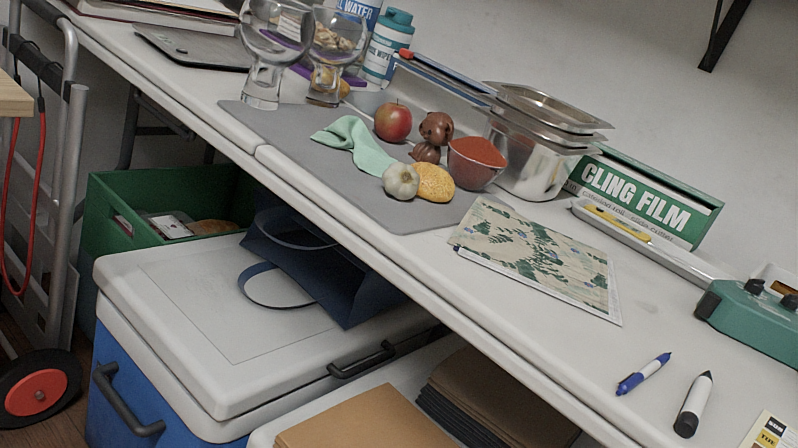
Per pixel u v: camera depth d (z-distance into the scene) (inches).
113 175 51.37
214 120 31.81
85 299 53.53
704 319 29.05
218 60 38.58
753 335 27.80
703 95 40.48
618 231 34.99
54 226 42.24
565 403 21.29
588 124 34.08
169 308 37.35
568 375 21.11
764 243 39.41
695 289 32.63
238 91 36.61
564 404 21.32
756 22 38.06
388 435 32.55
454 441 35.29
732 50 39.08
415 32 54.24
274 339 38.01
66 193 39.84
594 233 35.34
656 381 22.35
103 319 39.83
